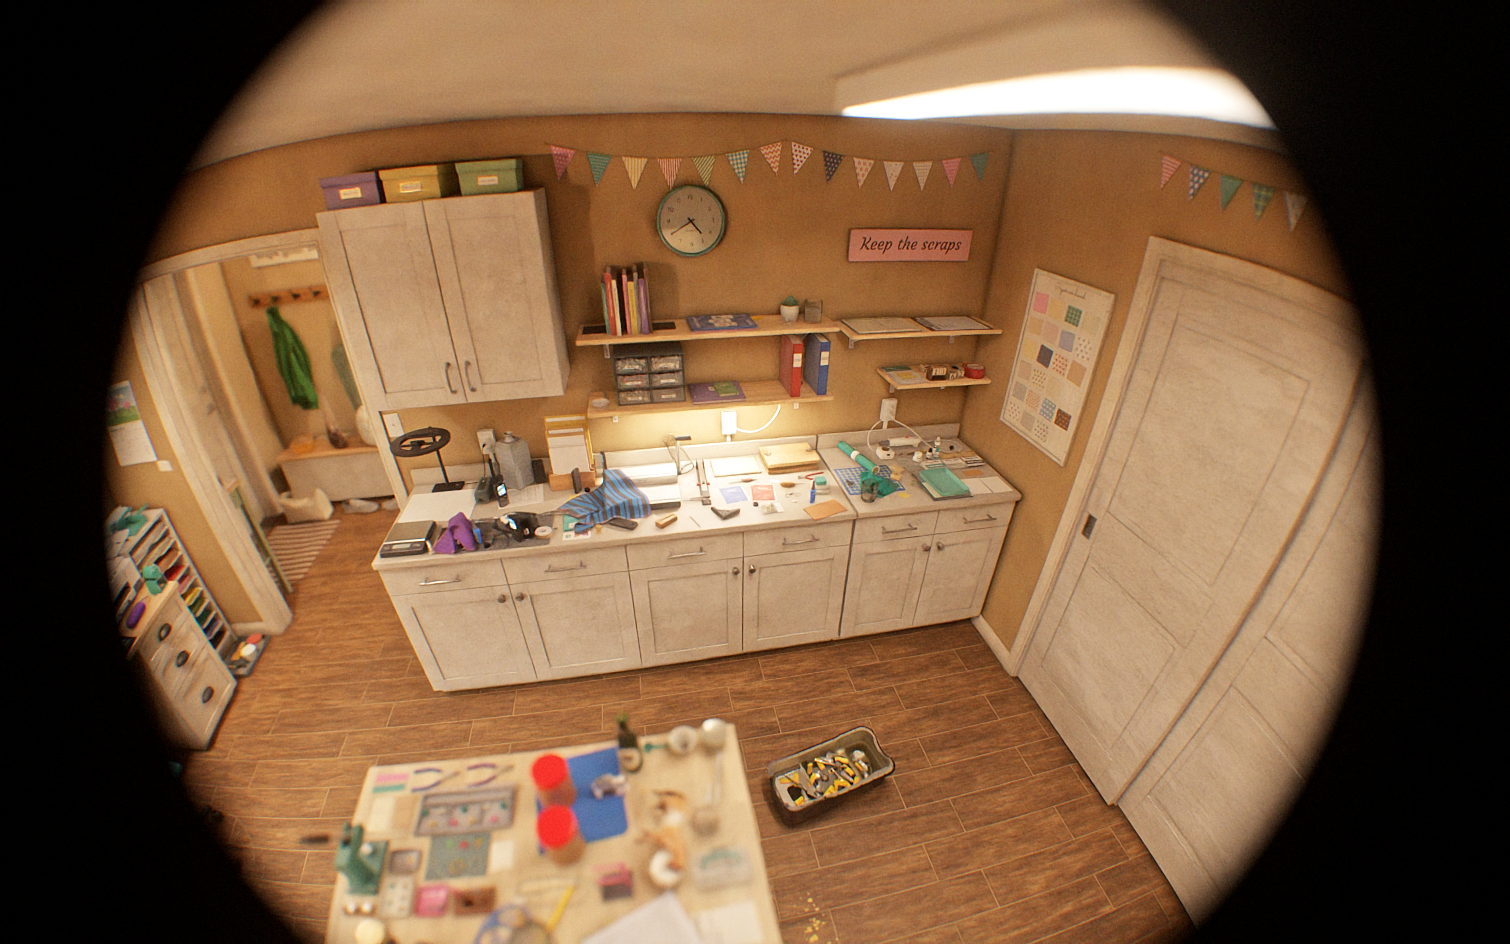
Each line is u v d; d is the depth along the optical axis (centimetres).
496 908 109.7
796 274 245.3
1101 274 194.6
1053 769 228.9
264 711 245.0
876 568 264.8
